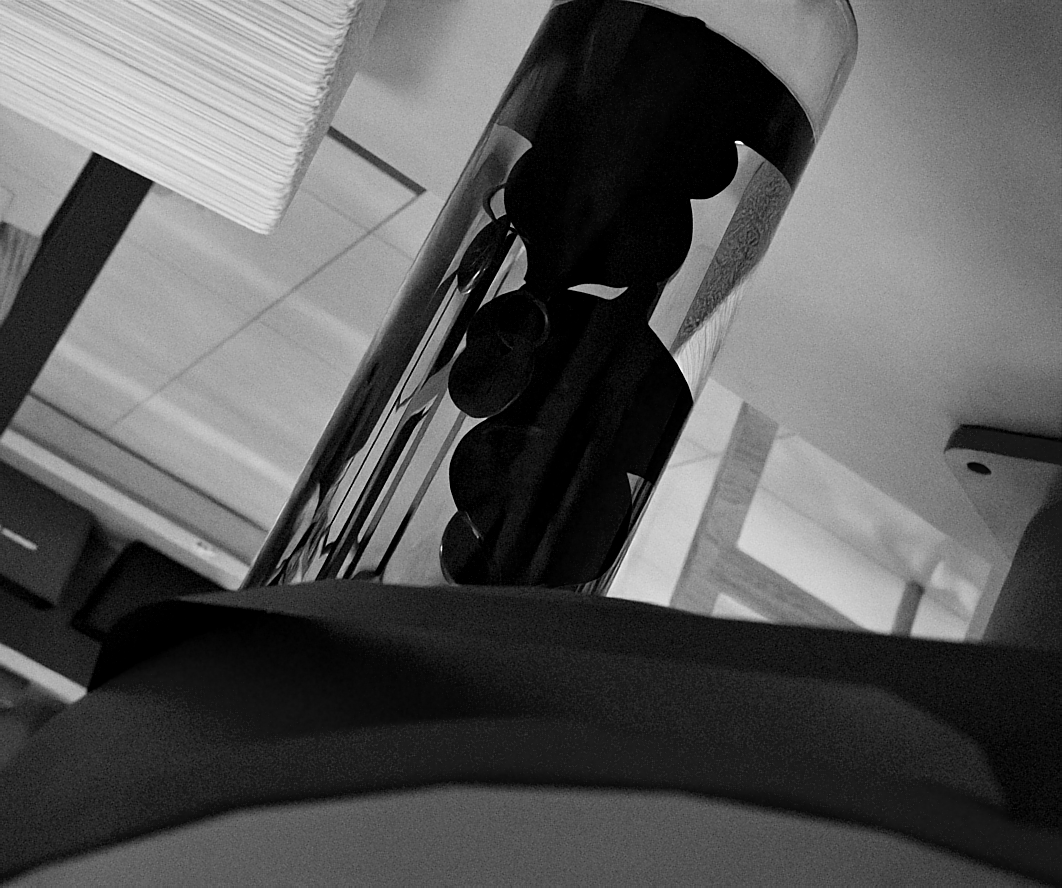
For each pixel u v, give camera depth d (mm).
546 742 58
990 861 56
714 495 1835
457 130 373
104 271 3277
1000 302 338
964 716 61
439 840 52
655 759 57
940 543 2679
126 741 93
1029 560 386
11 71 321
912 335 365
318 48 269
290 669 96
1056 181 297
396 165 400
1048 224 309
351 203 2534
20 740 4669
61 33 299
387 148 395
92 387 4031
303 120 293
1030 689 65
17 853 59
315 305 2954
